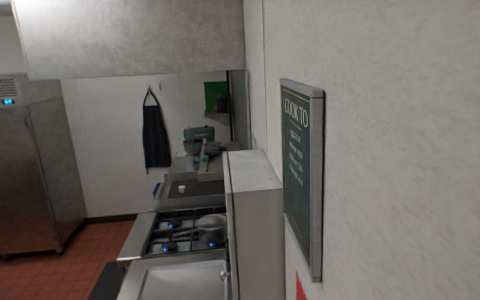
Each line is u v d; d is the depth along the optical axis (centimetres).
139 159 414.0
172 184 307.6
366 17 31.5
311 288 61.2
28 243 340.5
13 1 141.0
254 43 120.0
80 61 150.0
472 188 19.6
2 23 357.6
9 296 302.5
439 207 22.7
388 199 29.8
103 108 392.6
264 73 99.4
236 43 154.8
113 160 411.0
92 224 428.9
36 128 320.5
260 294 90.4
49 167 339.0
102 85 385.4
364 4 31.7
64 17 144.5
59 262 350.4
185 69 155.7
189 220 250.2
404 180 26.9
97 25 146.7
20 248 341.1
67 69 150.4
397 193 28.2
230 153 113.4
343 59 37.9
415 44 24.1
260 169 96.2
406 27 25.1
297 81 60.3
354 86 35.4
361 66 33.4
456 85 20.3
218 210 258.1
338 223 43.7
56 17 144.2
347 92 37.4
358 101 34.7
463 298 21.0
